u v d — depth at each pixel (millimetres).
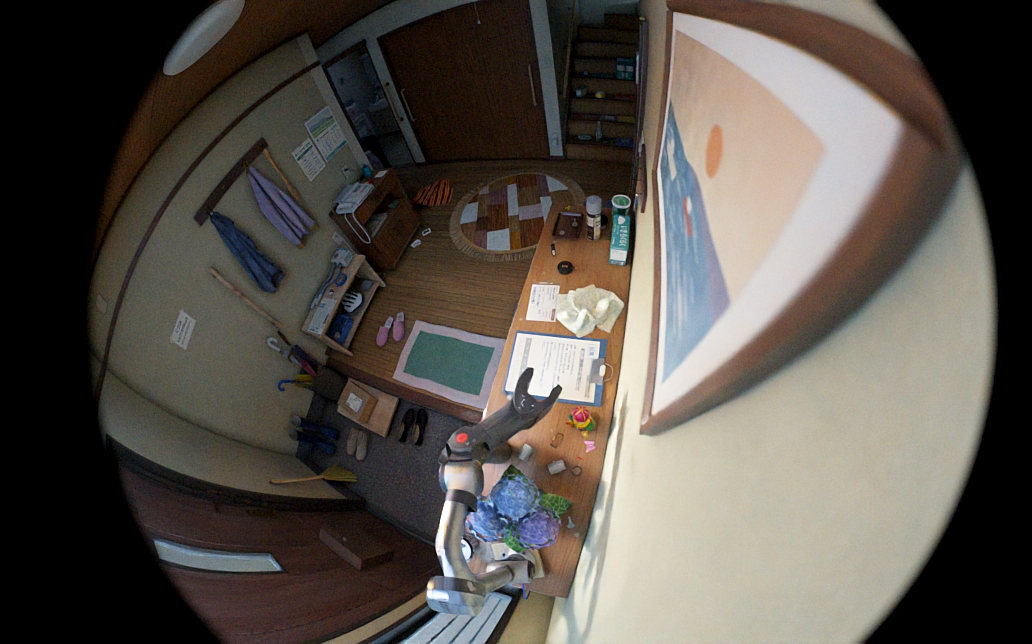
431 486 1689
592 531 566
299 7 389
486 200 2772
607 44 2396
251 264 1137
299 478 1219
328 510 1220
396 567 987
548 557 636
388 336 2119
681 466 178
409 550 1259
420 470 1751
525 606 901
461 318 2113
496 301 2148
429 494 1660
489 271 2299
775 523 59
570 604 459
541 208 2599
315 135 1453
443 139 3059
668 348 276
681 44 217
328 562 711
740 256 129
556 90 2245
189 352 754
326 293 1900
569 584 583
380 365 1999
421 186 3139
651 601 121
